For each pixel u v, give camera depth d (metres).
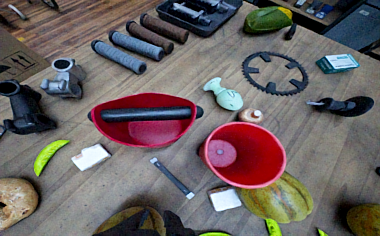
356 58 0.372
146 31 0.290
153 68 0.299
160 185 0.224
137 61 0.262
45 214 0.198
